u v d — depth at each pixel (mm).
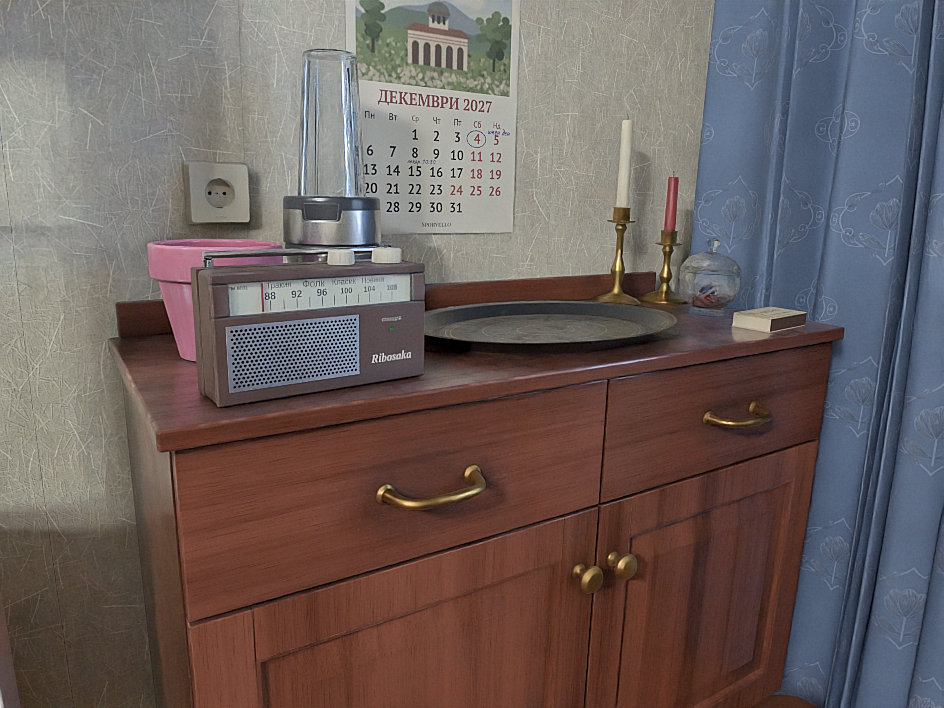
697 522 968
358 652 694
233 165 891
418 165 1052
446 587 734
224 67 880
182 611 602
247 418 569
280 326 602
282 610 633
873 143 1075
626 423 836
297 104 940
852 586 1198
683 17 1293
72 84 794
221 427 558
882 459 1056
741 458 984
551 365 768
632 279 1317
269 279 589
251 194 931
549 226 1218
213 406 594
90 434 880
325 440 622
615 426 826
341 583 662
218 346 573
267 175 937
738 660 1099
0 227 783
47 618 894
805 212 1197
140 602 957
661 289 1260
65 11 775
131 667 968
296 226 837
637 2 1225
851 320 1150
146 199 862
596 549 856
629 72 1247
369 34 970
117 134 830
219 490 578
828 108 1165
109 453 897
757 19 1237
